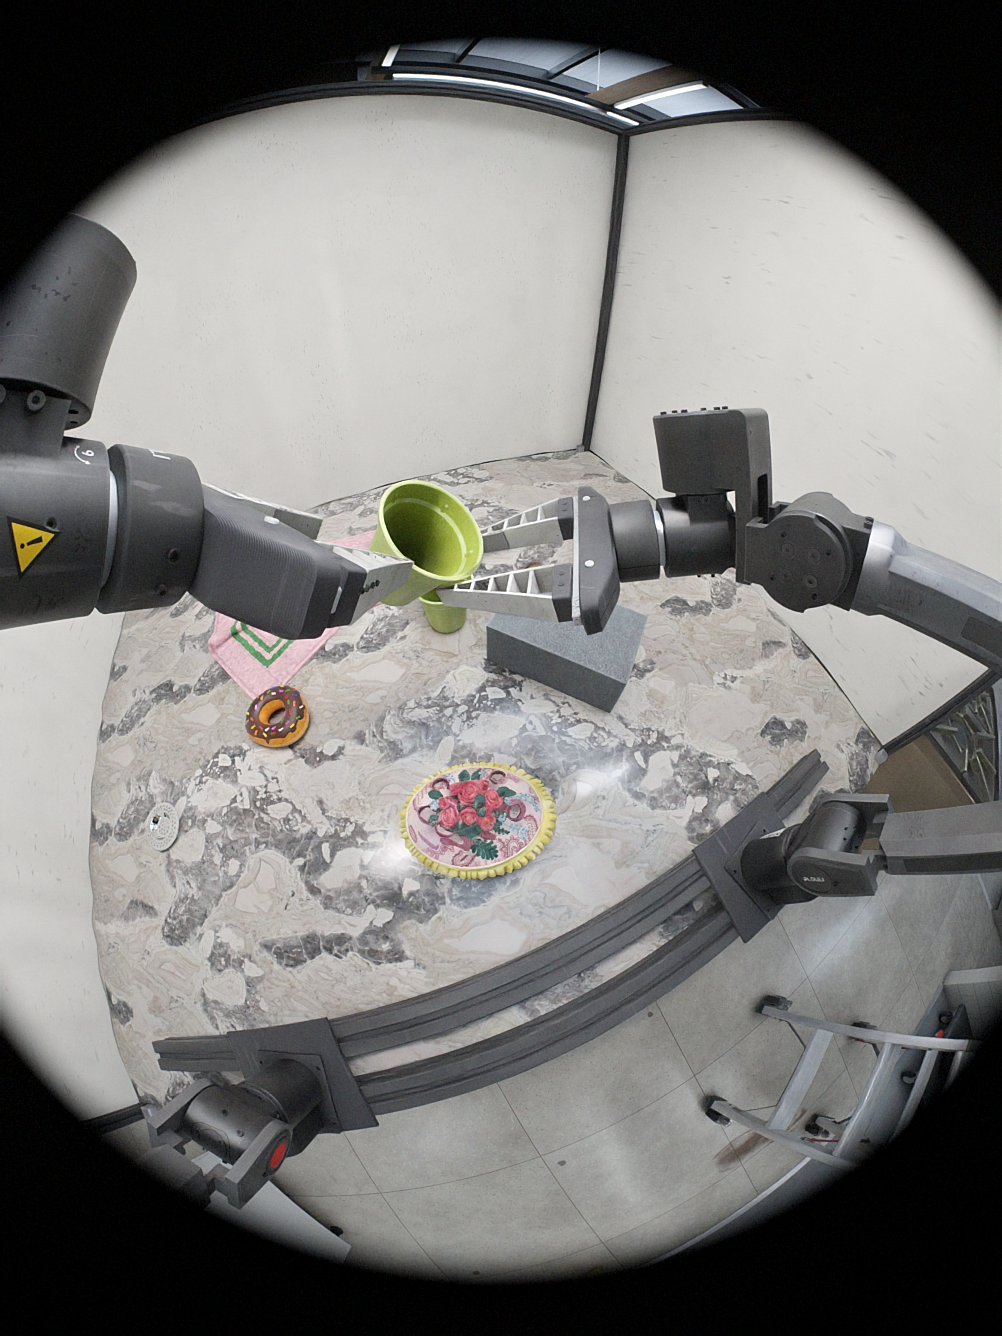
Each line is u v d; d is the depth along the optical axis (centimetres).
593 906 36.5
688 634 59.8
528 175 35.3
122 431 43.5
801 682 54.2
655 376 66.8
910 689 38.8
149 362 37.3
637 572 24.2
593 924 32.4
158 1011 22.5
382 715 50.4
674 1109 60.1
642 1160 47.8
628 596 64.6
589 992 30.1
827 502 15.3
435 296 54.5
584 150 30.5
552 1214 34.8
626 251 51.6
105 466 6.0
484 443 89.8
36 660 32.3
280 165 20.2
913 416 24.5
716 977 89.3
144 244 19.3
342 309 49.8
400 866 39.0
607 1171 46.5
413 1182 44.1
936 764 50.2
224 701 50.7
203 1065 18.1
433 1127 60.4
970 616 8.6
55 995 13.0
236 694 51.5
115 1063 14.0
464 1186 44.4
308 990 29.2
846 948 84.3
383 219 37.2
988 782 42.1
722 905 33.9
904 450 28.4
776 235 24.8
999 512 17.6
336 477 79.3
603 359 77.4
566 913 36.1
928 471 26.2
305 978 30.0
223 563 9.9
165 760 43.9
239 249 30.6
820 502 15.3
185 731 47.1
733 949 94.6
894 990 64.4
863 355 26.8
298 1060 20.9
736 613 63.3
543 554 70.7
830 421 38.2
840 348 29.6
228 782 43.2
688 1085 65.4
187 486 8.9
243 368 49.6
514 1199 40.5
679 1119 57.0
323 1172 41.3
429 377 69.3
